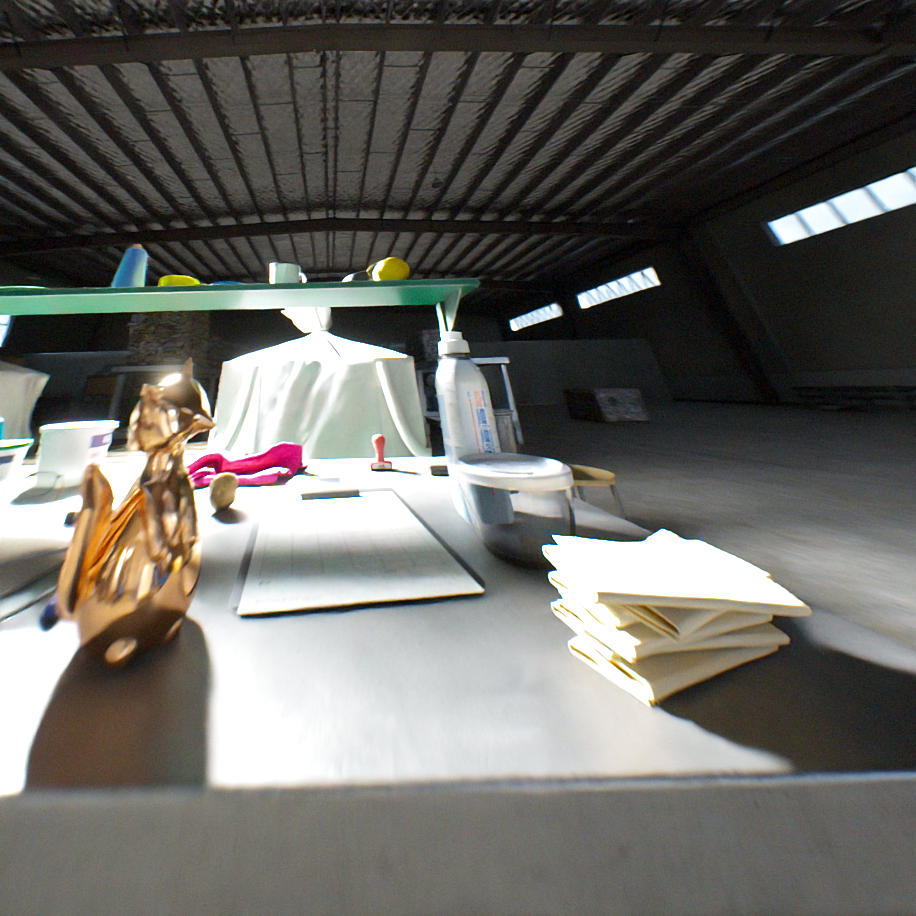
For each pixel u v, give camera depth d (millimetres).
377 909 135
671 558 229
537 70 8925
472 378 481
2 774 156
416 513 455
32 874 139
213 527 433
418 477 645
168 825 144
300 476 672
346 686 197
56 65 7468
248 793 148
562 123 10292
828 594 1629
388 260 883
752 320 13537
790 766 151
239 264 22050
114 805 147
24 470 792
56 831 144
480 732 169
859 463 4026
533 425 8431
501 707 182
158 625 227
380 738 168
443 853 140
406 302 965
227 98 9694
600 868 138
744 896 135
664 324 17082
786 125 10334
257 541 381
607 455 4806
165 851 141
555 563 231
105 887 138
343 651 224
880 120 9982
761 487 3238
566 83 9272
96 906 136
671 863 139
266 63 8761
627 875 138
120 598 223
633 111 10116
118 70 8644
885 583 1703
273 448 716
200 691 197
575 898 135
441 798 146
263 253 20612
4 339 17258
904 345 9971
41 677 209
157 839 143
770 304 12962
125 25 7370
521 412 12304
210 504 484
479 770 153
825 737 163
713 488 3245
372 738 168
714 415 9673
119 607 221
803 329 12088
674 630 188
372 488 572
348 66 8976
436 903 135
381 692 193
